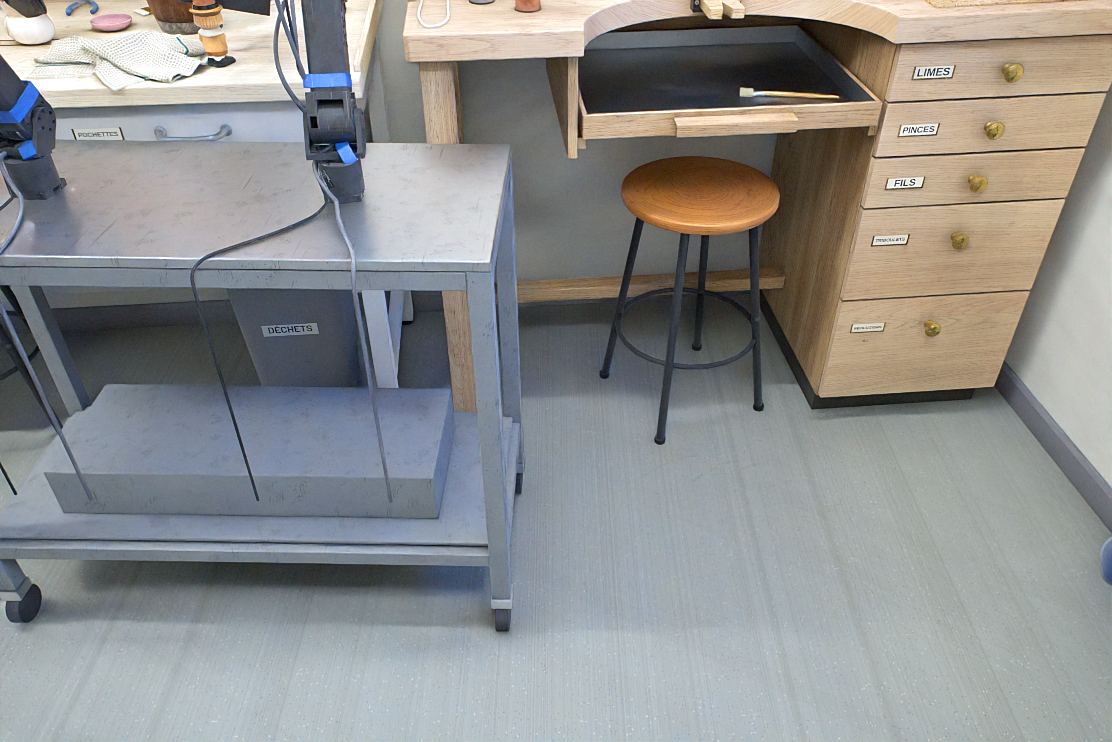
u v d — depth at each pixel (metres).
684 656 1.585
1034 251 1.847
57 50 1.565
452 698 1.522
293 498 1.533
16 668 1.579
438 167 1.384
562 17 1.524
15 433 2.081
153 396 1.674
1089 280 1.845
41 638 1.628
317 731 1.476
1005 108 1.646
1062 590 1.698
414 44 1.458
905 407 2.133
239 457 1.537
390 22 2.011
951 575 1.727
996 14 1.518
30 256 1.170
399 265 1.159
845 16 1.613
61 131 1.520
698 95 1.756
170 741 1.465
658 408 2.136
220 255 1.169
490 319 1.207
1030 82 1.620
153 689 1.542
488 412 1.309
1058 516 1.849
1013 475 1.946
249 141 1.559
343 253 1.171
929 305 1.908
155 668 1.575
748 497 1.897
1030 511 1.861
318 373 2.044
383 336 1.833
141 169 1.383
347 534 1.528
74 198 1.303
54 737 1.474
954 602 1.676
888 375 2.018
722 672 1.558
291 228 1.227
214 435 1.584
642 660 1.578
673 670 1.562
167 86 1.465
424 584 1.717
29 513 1.575
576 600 1.684
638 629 1.631
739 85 1.799
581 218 2.356
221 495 1.534
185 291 2.382
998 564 1.749
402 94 2.112
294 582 1.724
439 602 1.682
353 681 1.550
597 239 2.399
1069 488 1.914
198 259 1.164
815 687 1.534
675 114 1.593
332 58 1.217
